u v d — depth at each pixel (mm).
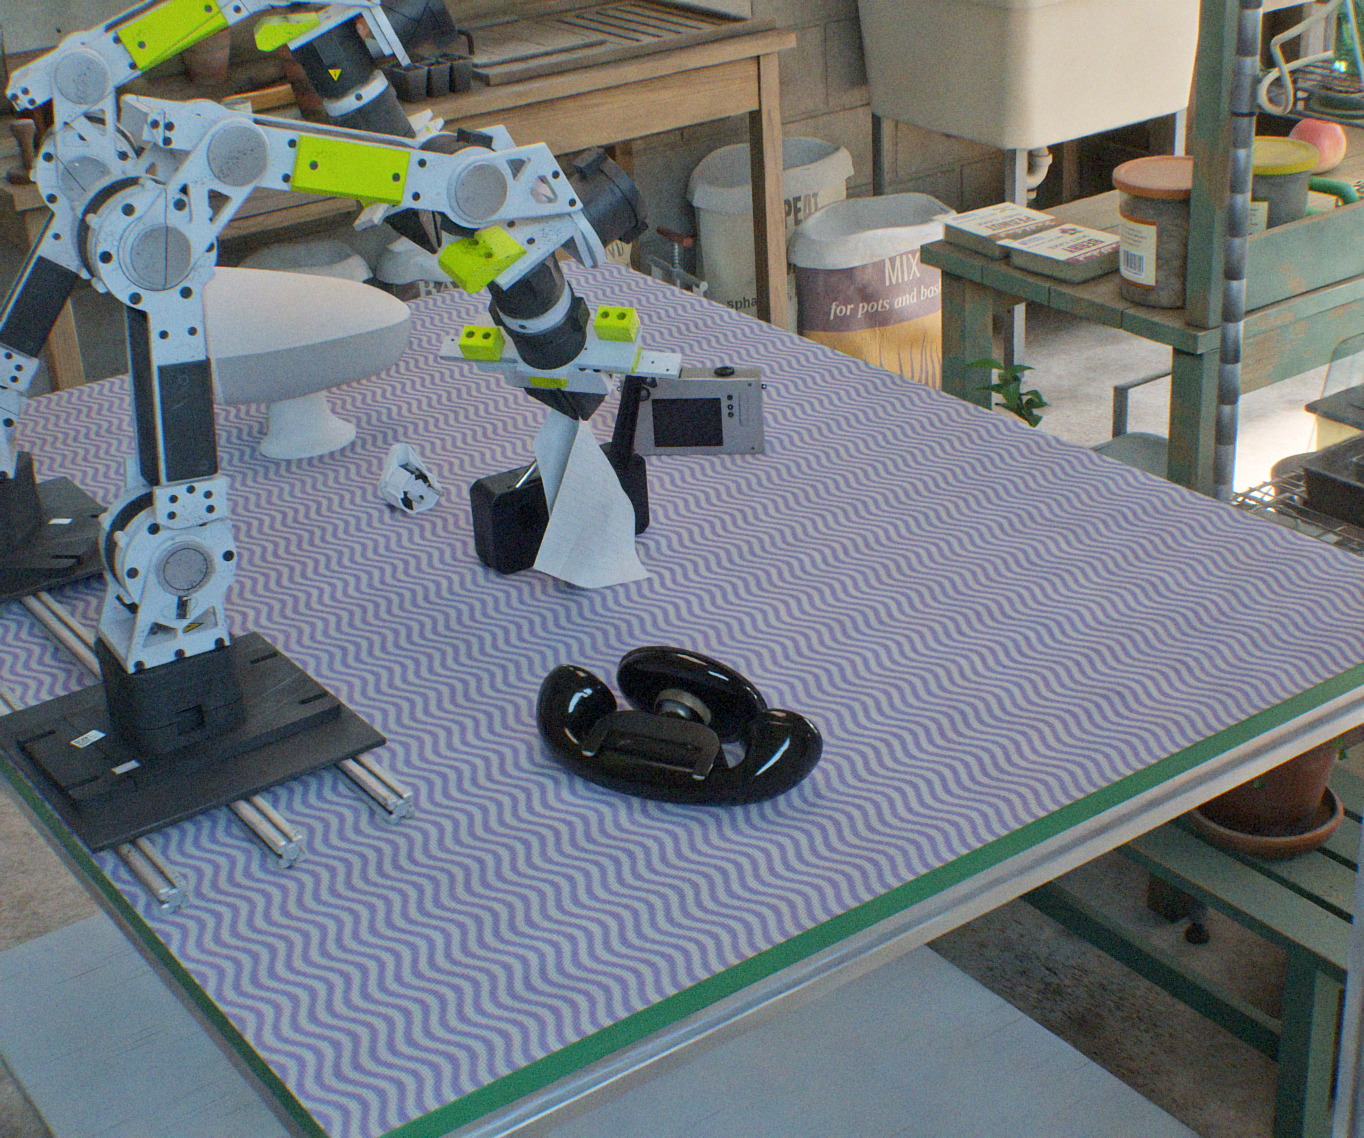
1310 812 2289
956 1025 2310
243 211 3443
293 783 1566
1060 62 4391
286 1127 1315
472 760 1582
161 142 1399
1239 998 2477
